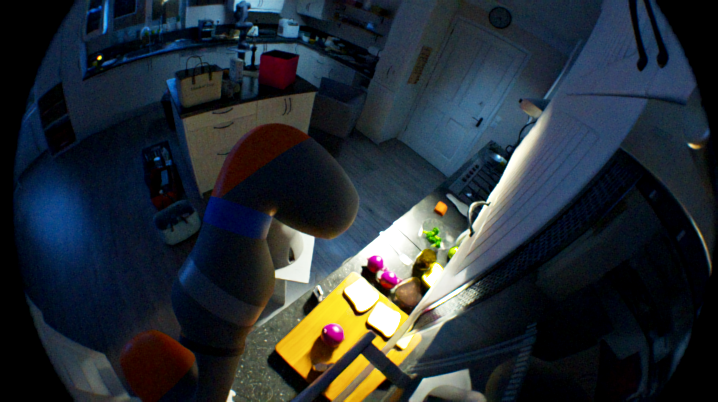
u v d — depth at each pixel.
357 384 0.223
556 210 0.148
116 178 1.556
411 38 2.264
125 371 0.141
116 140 1.826
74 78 0.976
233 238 0.247
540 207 0.187
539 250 0.136
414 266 1.011
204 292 0.218
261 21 3.138
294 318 0.706
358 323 0.730
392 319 0.762
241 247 0.251
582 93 0.281
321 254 1.910
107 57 1.478
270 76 1.736
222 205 0.249
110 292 0.978
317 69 3.443
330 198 0.311
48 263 0.646
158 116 2.354
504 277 0.159
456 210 1.395
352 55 3.508
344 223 0.343
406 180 3.007
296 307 0.734
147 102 2.202
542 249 0.134
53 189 0.999
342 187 0.325
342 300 0.771
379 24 2.971
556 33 1.570
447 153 3.256
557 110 0.468
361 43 3.336
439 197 1.427
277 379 0.551
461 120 2.895
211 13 2.389
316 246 1.946
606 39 0.235
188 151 1.488
